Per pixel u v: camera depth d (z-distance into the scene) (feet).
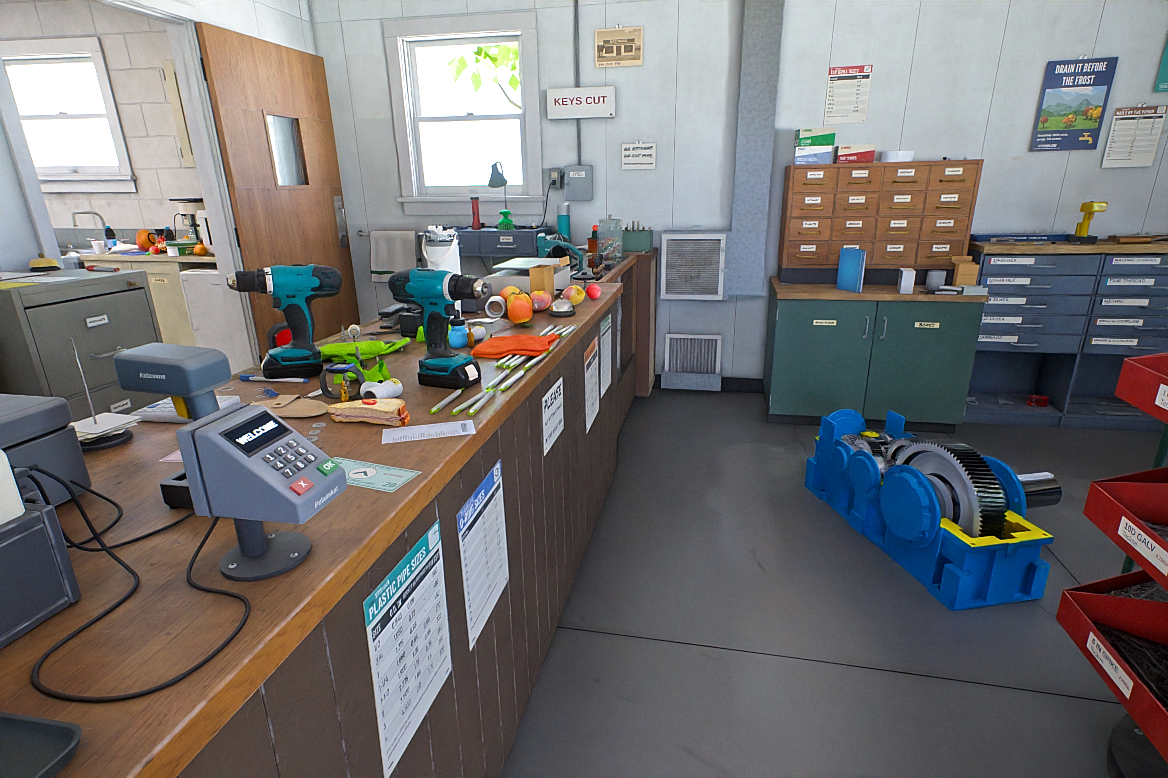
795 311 10.757
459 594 3.544
